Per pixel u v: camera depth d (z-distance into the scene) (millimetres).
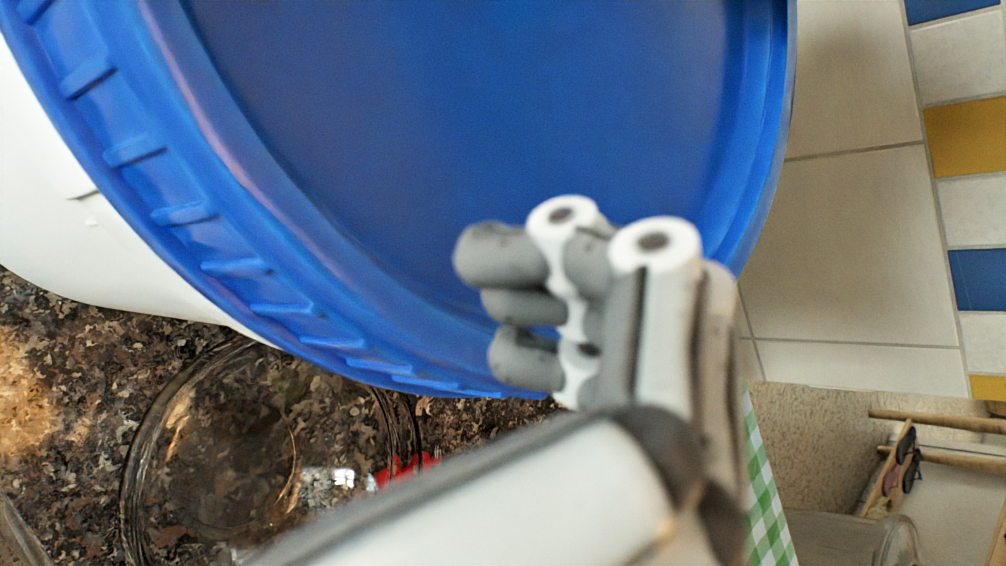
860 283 715
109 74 140
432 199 197
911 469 3618
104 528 470
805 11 628
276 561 53
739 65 313
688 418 62
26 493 440
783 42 312
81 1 133
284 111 167
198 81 139
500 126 215
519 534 52
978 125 587
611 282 79
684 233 77
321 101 174
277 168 150
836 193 687
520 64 221
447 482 55
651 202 267
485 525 52
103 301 388
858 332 742
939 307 677
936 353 701
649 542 55
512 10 219
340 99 178
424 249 195
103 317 471
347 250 161
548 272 88
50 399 450
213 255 168
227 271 168
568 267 84
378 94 185
